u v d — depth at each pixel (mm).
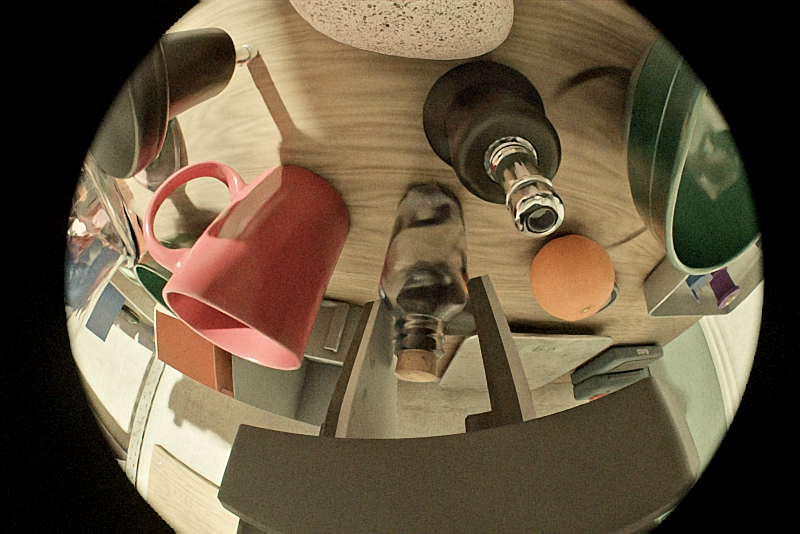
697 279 115
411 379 83
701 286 118
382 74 84
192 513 178
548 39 59
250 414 377
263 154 117
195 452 287
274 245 92
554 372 312
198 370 288
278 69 78
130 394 303
